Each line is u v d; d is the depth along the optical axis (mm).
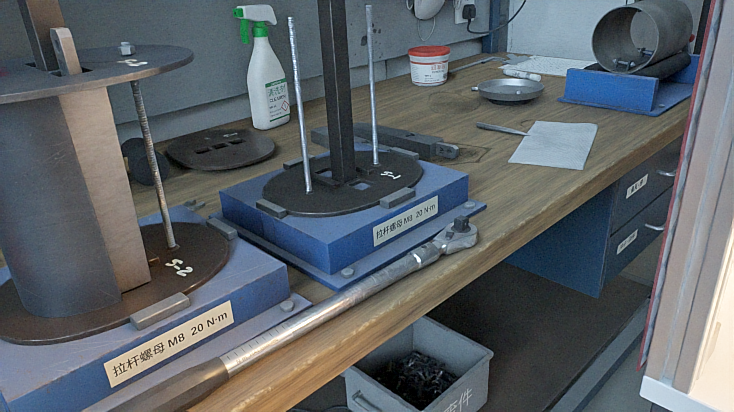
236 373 487
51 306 489
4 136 422
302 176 771
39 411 430
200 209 821
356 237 636
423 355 1361
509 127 1102
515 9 1807
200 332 517
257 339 504
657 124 1075
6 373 440
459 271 654
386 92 1408
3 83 421
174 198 863
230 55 1159
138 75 439
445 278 636
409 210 692
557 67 1553
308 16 1270
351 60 1399
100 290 498
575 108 1199
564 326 1507
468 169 913
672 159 1251
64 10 922
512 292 1663
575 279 1177
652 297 495
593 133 1040
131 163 893
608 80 1159
